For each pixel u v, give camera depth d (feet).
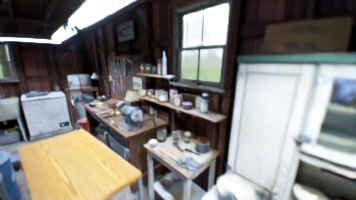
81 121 10.745
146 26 6.766
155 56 7.177
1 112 8.994
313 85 2.337
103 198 2.580
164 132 5.720
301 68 2.355
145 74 6.348
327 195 3.188
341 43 2.098
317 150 2.393
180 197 5.264
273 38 2.607
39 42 11.230
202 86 5.071
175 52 5.810
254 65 2.833
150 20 6.760
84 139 4.492
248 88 3.009
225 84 4.485
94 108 8.533
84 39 13.267
